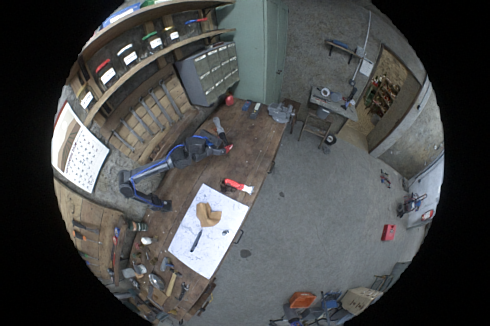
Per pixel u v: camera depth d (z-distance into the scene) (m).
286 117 0.909
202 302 0.373
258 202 1.441
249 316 0.491
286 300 0.650
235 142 0.840
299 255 1.037
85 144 0.157
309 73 1.266
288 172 1.614
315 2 0.341
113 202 0.346
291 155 1.743
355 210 1.198
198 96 0.647
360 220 1.096
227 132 0.890
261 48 0.631
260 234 1.235
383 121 1.233
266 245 1.157
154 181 0.665
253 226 1.292
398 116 0.776
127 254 0.357
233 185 0.669
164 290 0.275
